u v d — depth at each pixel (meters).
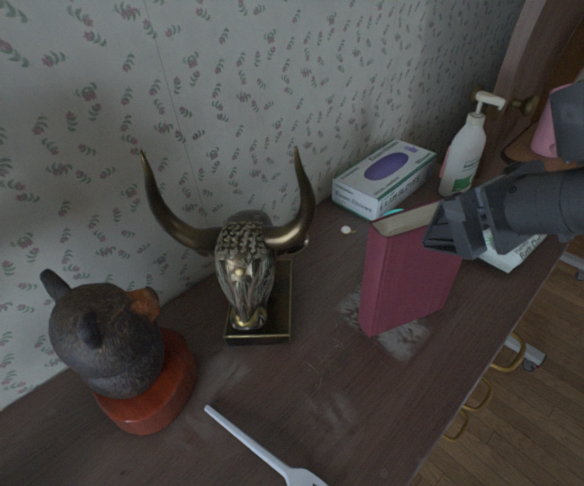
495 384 1.316
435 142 1.189
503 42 1.201
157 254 0.594
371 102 0.822
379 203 0.755
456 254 0.393
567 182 0.314
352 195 0.789
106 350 0.389
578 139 0.291
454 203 0.368
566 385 1.306
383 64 0.787
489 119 0.910
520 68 0.843
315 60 0.640
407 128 1.004
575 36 2.128
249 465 0.456
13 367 0.509
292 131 0.682
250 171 0.653
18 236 0.432
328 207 0.837
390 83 0.841
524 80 0.979
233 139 0.592
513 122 1.155
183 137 0.527
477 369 0.538
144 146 0.492
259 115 0.608
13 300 0.463
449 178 0.810
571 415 1.235
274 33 0.554
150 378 0.459
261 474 0.449
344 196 0.809
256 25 0.525
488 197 0.355
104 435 0.488
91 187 0.467
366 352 0.565
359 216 0.808
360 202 0.782
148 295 0.454
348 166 0.881
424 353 0.561
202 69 0.499
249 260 0.439
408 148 0.888
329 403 0.510
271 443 0.475
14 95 0.370
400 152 0.877
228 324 0.579
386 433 0.478
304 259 0.716
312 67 0.643
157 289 0.630
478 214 0.374
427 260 0.497
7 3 0.346
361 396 0.516
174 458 0.465
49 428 0.500
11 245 0.431
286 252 0.499
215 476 0.449
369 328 0.569
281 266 0.666
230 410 0.508
